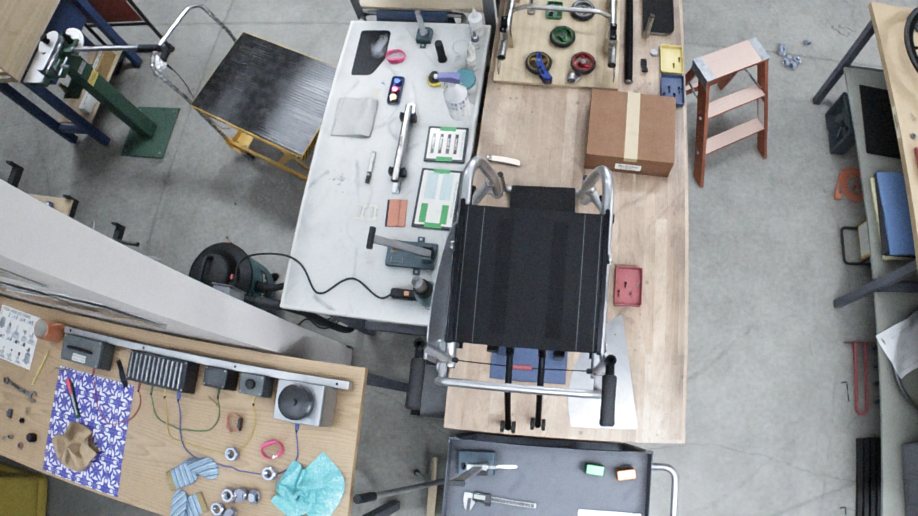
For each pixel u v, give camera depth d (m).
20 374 1.724
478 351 1.815
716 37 3.403
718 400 2.607
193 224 2.884
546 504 1.728
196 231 2.869
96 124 3.118
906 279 2.411
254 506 1.624
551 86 2.193
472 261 1.469
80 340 1.721
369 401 2.574
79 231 0.949
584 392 1.234
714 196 3.006
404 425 2.537
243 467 1.671
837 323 2.750
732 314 2.768
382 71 2.211
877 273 2.422
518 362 1.797
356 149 2.079
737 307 2.781
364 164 2.057
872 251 2.462
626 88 2.197
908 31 2.290
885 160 2.642
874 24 2.441
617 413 1.745
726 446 2.523
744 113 3.203
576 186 2.039
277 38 3.359
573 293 1.452
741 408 2.591
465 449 1.791
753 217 2.964
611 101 2.034
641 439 1.717
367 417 2.544
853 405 2.589
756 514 2.397
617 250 1.953
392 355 2.662
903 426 2.158
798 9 3.516
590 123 1.999
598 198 1.739
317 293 1.866
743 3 3.516
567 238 1.483
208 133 3.100
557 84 2.178
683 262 1.940
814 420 2.564
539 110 2.153
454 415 1.735
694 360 2.680
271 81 2.497
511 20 2.177
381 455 2.479
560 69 2.202
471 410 1.743
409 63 2.226
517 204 1.985
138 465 1.642
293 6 3.457
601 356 1.426
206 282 2.311
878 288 2.374
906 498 2.016
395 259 1.909
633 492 1.746
